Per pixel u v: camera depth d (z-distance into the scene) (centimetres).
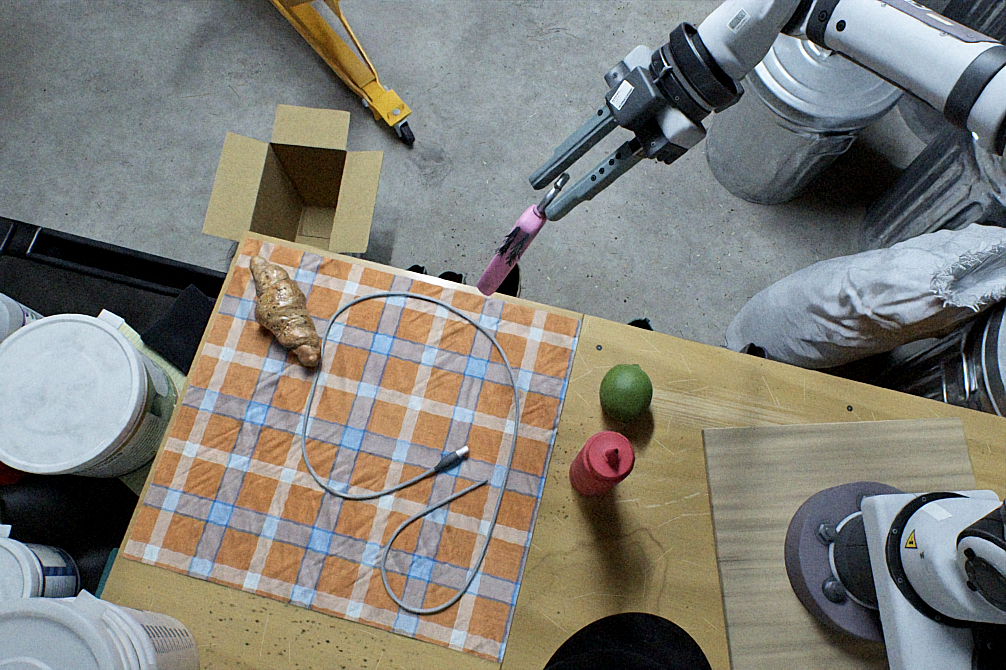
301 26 205.5
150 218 193.7
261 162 164.5
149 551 84.4
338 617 82.8
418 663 81.5
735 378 91.6
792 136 166.2
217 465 87.4
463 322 93.0
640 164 200.8
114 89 204.8
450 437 88.8
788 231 195.7
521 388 90.6
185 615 82.6
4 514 94.0
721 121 186.3
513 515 86.2
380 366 91.1
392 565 84.3
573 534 85.8
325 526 85.5
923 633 64.7
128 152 199.2
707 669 81.0
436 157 200.3
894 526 67.2
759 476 86.8
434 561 84.6
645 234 194.7
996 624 64.3
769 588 83.2
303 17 202.1
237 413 89.2
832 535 79.3
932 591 62.3
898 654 65.3
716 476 86.7
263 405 89.5
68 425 82.3
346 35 211.3
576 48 211.3
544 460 88.1
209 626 82.3
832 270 151.5
